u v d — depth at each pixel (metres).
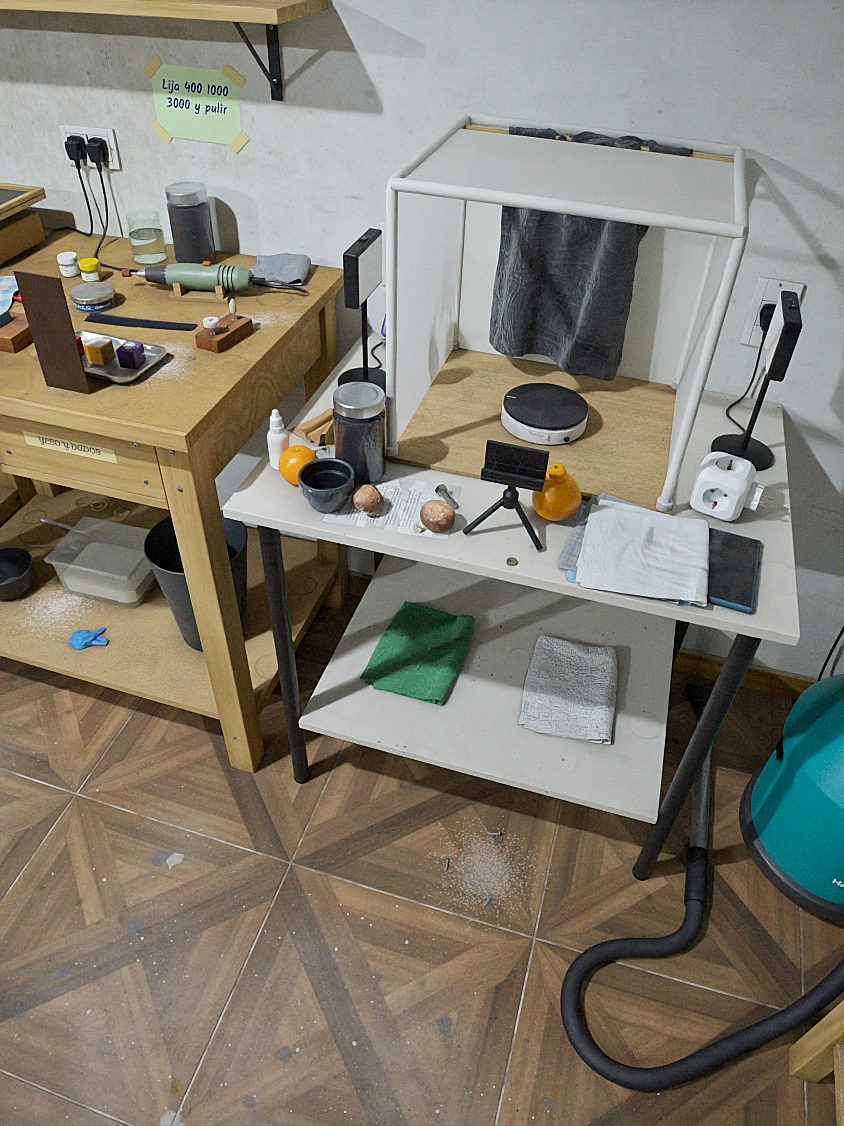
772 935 1.428
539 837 1.564
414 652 1.618
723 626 1.003
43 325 1.062
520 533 1.109
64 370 1.103
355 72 1.259
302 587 1.839
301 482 1.095
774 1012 1.328
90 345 1.158
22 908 1.415
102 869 1.479
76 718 1.733
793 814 1.362
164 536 1.615
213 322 1.201
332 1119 1.193
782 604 1.021
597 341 1.308
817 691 1.380
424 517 1.092
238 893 1.456
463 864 1.516
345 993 1.333
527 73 1.191
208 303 1.353
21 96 1.444
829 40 1.054
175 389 1.137
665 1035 1.298
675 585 1.017
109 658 1.659
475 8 1.154
